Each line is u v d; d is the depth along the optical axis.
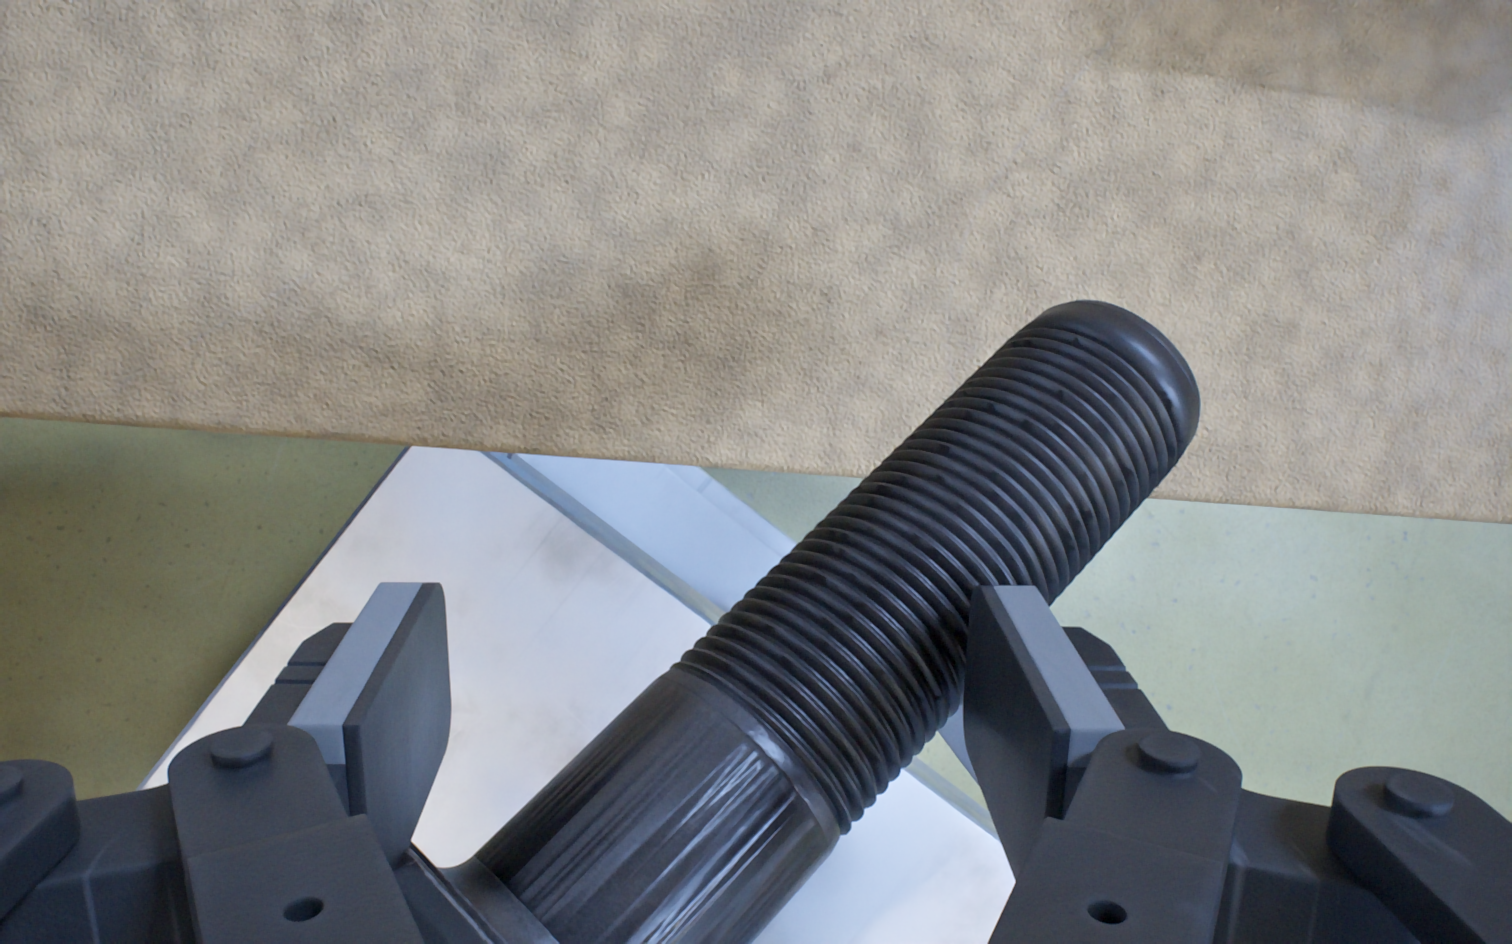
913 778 0.431
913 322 0.240
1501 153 0.248
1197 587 1.207
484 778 0.415
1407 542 1.224
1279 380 0.250
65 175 0.220
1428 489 0.257
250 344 0.228
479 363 0.233
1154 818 0.099
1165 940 0.078
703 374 0.238
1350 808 0.101
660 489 0.912
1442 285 0.251
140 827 0.106
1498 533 1.233
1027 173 0.238
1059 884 0.083
